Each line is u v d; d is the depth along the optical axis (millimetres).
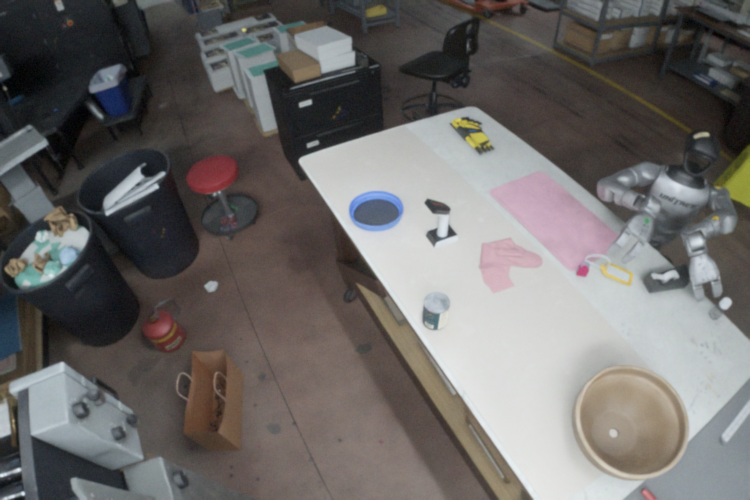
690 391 957
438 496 1640
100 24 3534
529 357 1075
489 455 1407
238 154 3340
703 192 1219
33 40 3274
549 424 949
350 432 1859
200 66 4674
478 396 1015
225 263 2576
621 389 933
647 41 4531
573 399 985
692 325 1089
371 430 1861
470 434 1487
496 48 4541
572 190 1501
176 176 3210
